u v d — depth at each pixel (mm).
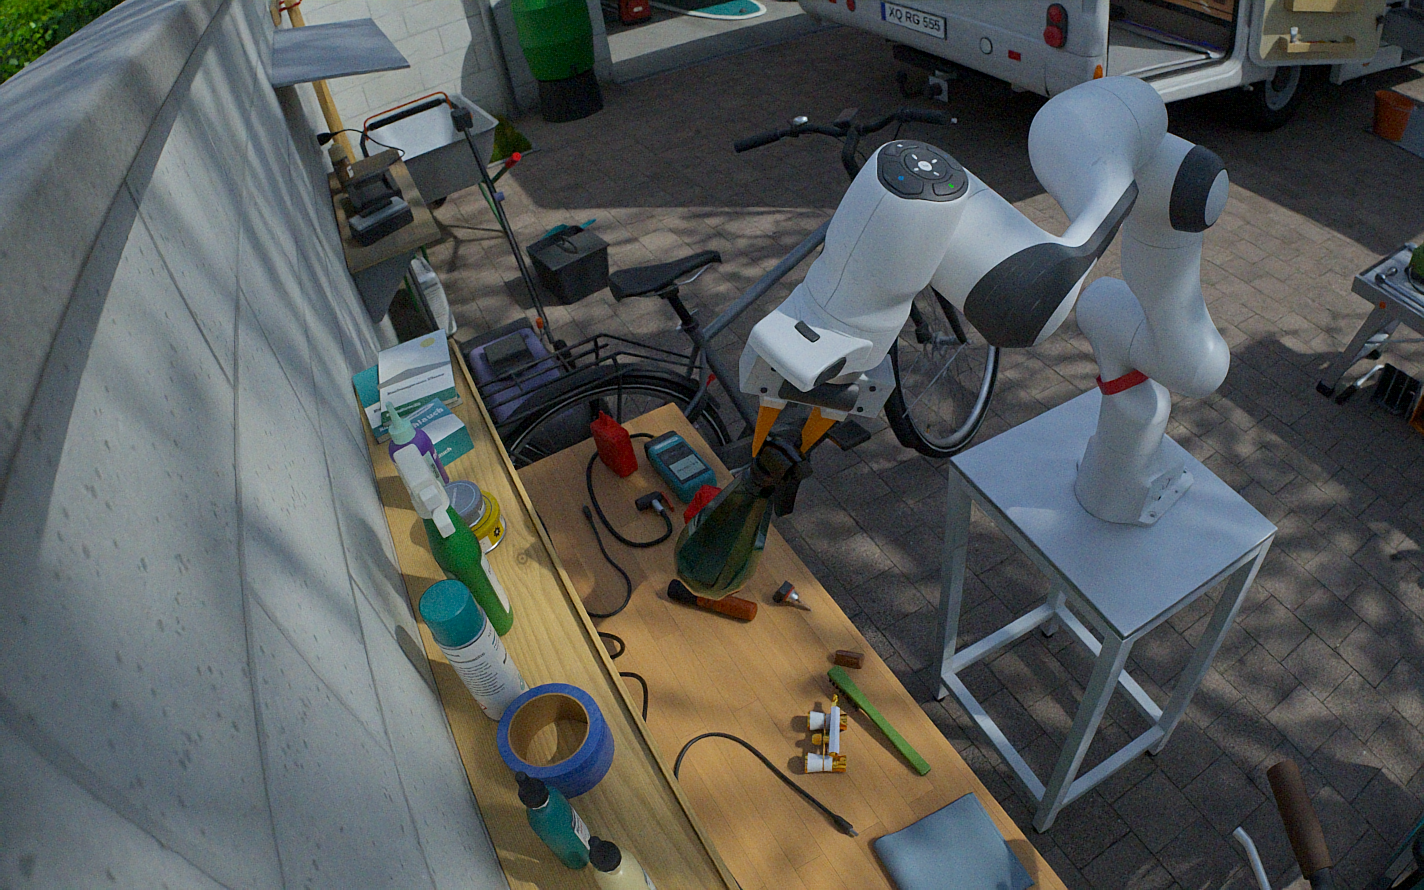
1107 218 677
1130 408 1194
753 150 4575
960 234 635
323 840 342
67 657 205
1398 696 1760
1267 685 1882
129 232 411
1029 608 2192
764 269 3609
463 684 837
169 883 201
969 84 4055
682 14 7213
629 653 1262
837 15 4476
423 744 650
